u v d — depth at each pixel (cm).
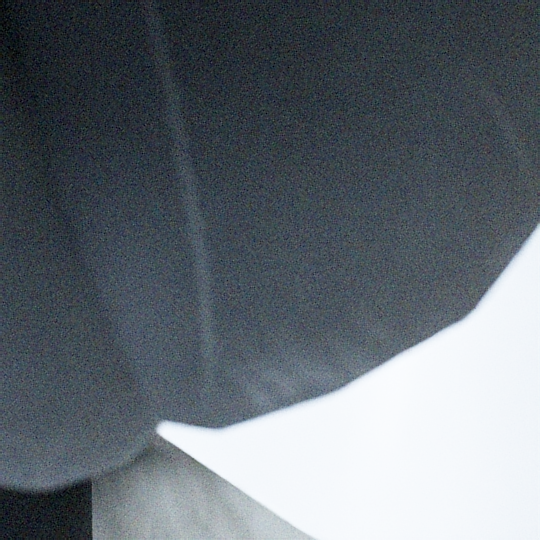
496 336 6.0
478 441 6.2
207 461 7.2
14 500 13.9
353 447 6.5
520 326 5.9
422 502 6.4
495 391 6.1
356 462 6.5
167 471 16.7
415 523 6.5
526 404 6.1
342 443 6.5
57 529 14.2
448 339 6.0
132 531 17.9
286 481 6.8
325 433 6.5
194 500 16.3
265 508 15.0
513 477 6.3
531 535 6.4
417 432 6.3
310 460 6.7
